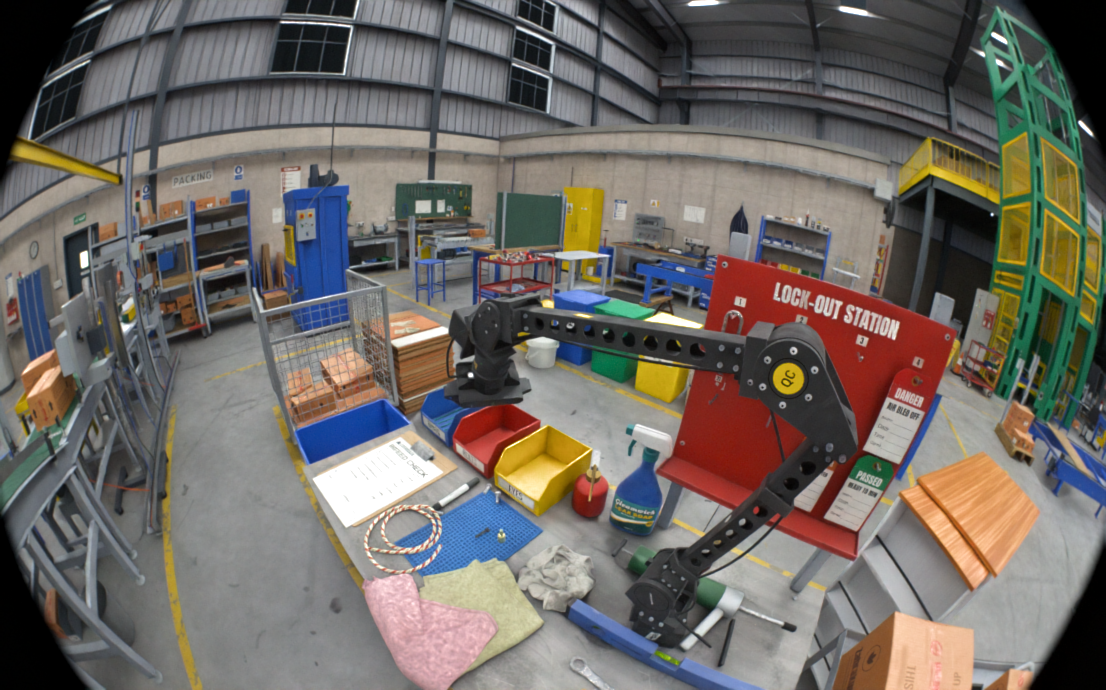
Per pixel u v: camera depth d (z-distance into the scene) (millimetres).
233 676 558
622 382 3271
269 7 3138
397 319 2824
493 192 9269
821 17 6693
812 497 484
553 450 971
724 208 5747
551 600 560
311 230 3229
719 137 5372
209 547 1072
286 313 4160
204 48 2587
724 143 5353
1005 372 3106
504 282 4528
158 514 1051
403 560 616
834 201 4409
